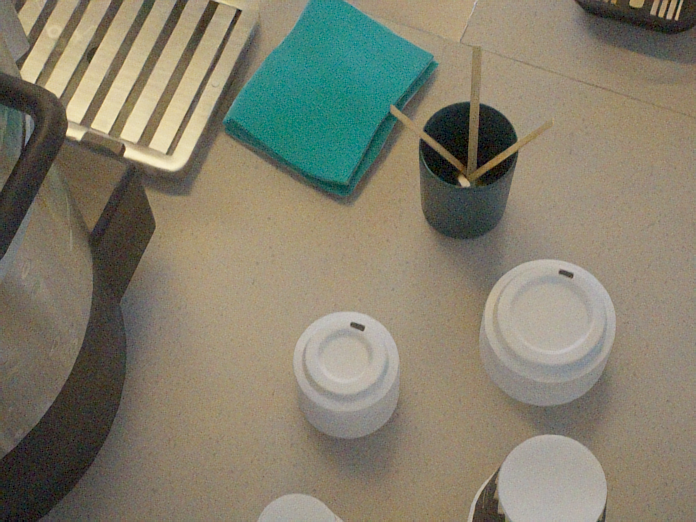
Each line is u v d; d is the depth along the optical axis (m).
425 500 0.967
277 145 1.052
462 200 0.976
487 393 0.995
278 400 0.996
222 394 0.998
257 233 1.044
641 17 1.074
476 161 1.007
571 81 1.088
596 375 0.975
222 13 1.090
